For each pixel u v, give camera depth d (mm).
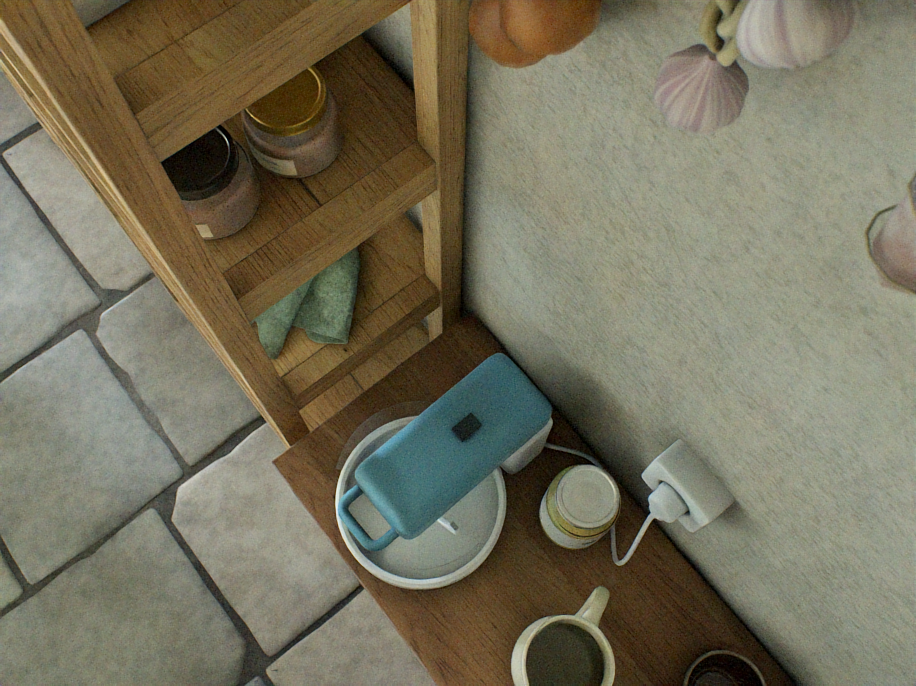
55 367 2026
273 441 1973
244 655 1825
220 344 873
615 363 937
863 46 426
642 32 557
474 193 969
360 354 1162
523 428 986
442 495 960
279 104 811
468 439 979
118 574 1873
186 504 1924
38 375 2020
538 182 818
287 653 1826
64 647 1823
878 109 442
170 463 1954
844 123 466
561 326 1002
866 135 458
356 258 1173
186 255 711
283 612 1851
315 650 1828
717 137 560
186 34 581
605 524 1027
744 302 654
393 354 1514
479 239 1048
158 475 1945
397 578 1084
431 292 1173
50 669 1809
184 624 1841
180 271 723
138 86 567
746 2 394
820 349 611
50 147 2219
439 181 915
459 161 909
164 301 2084
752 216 581
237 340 886
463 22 718
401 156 886
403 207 914
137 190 610
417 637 1104
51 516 1914
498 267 1054
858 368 589
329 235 856
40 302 2079
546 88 699
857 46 428
